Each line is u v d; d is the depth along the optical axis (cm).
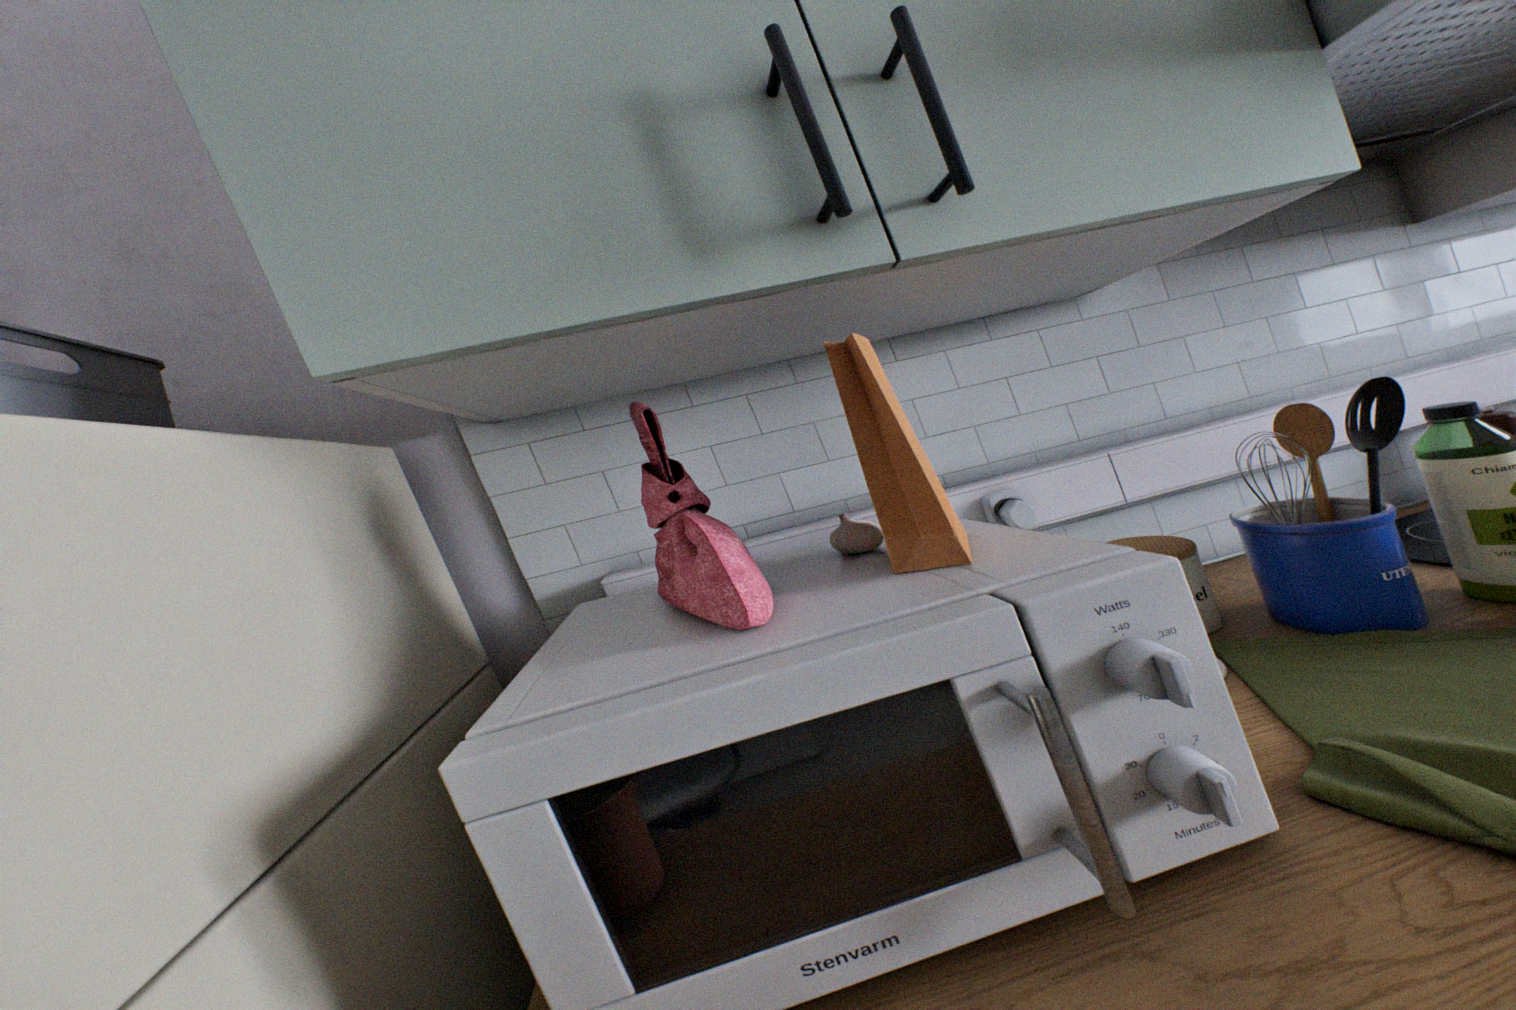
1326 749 39.0
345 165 35.8
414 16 36.3
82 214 62.9
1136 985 27.5
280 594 39.0
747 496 71.8
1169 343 79.1
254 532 39.1
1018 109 41.5
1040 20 41.7
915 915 30.1
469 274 36.8
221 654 33.0
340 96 35.8
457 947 41.5
